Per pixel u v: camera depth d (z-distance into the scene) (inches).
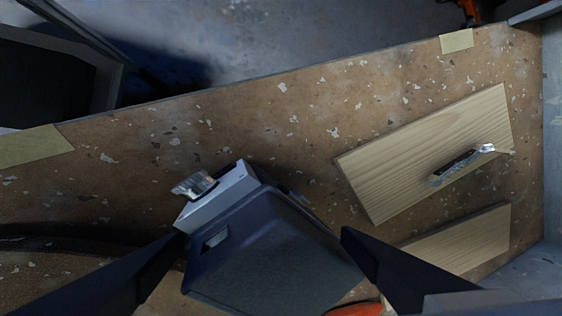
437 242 11.81
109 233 6.82
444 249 12.17
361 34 40.86
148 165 6.76
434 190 10.79
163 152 6.82
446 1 45.53
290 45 37.03
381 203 9.80
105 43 21.80
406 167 9.82
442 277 2.44
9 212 5.90
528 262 15.41
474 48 10.16
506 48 10.87
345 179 9.22
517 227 15.20
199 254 3.01
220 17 32.74
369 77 8.66
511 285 14.21
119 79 26.13
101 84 25.35
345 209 9.74
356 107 8.76
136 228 7.05
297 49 37.56
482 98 10.46
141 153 6.63
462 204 12.52
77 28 17.99
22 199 5.93
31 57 20.21
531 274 14.53
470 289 2.24
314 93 8.04
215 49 33.46
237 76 35.35
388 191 9.78
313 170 8.75
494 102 10.82
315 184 8.93
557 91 12.14
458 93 10.46
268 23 35.12
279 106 7.71
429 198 11.46
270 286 2.87
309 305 3.29
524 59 11.51
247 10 33.72
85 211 6.48
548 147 13.80
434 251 11.91
